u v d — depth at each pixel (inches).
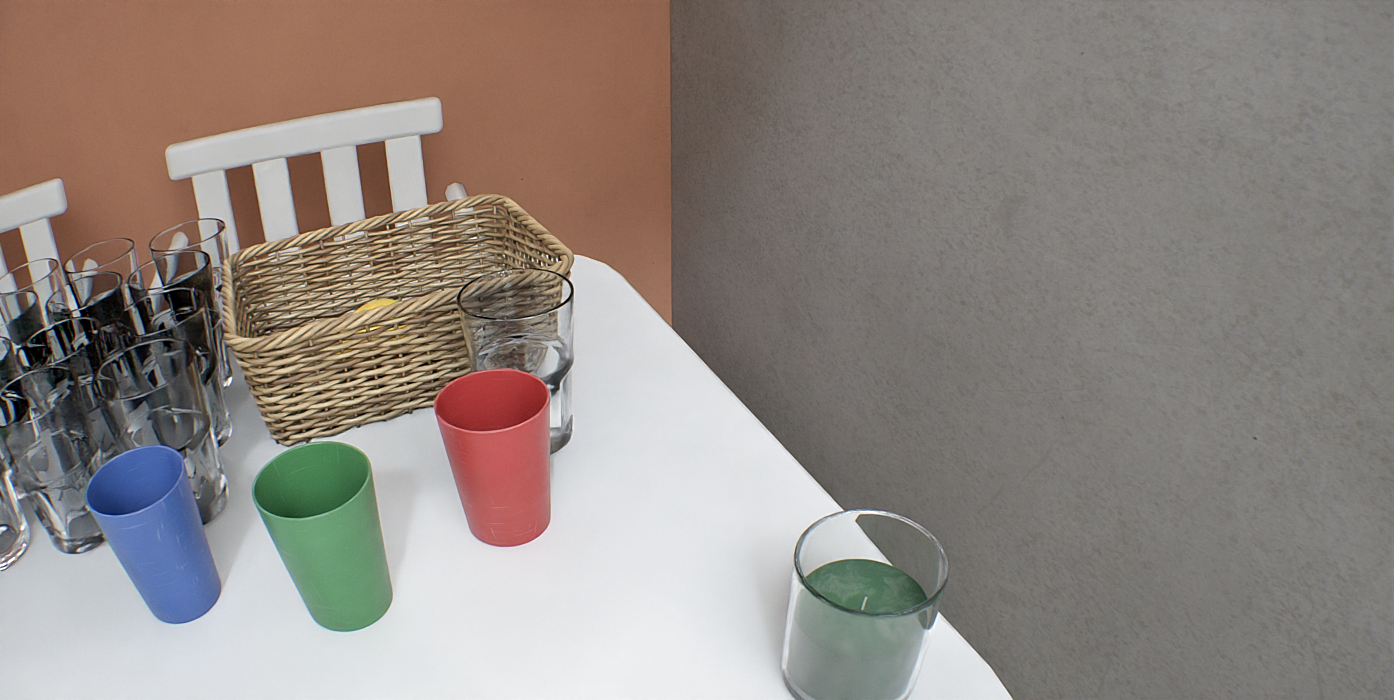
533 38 60.30
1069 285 33.27
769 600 19.88
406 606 19.47
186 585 17.78
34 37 42.94
